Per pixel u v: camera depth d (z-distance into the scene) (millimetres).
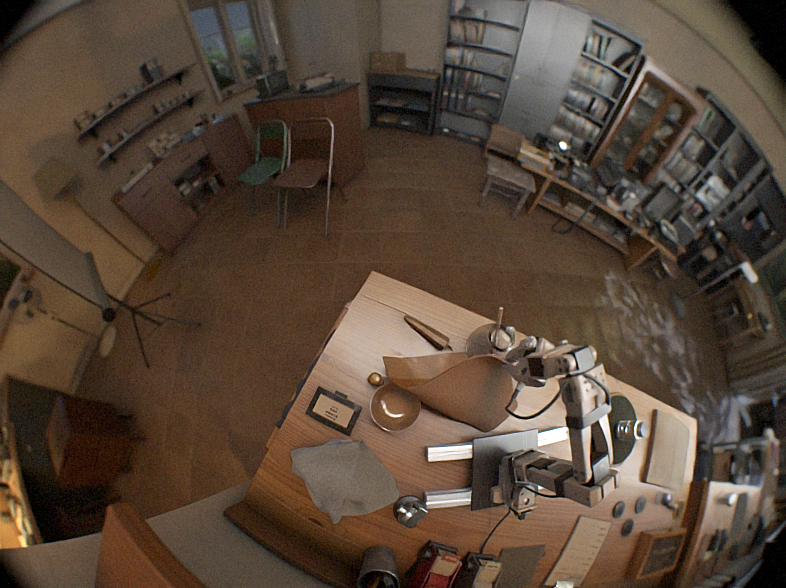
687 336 1139
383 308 548
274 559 229
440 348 484
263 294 1475
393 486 366
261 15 1145
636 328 1252
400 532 318
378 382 418
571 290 1438
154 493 773
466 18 1154
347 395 458
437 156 2267
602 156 1525
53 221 598
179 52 826
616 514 243
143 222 1275
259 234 1748
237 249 1685
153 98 938
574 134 1734
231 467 954
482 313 1375
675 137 741
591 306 1369
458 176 2068
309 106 1259
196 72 1121
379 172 2093
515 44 1225
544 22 779
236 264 1611
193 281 1558
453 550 281
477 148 2428
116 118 744
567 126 1608
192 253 1712
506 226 1733
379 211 1806
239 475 936
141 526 59
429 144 2424
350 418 421
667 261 1222
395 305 551
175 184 1578
